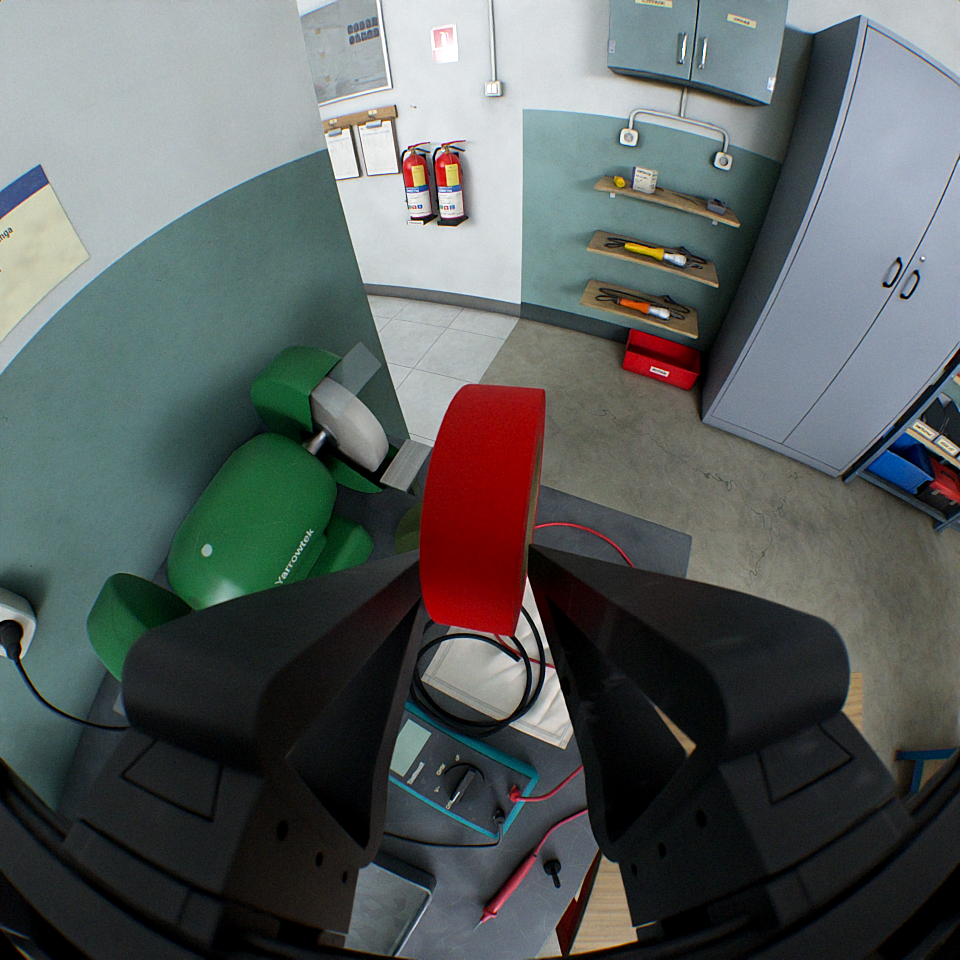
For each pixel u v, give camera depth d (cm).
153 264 28.3
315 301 57.8
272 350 53.2
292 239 46.8
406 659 6.9
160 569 41.8
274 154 35.2
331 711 5.6
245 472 27.3
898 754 58.8
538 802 27.0
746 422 143.6
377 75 102.2
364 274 221.0
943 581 93.5
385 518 45.3
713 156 91.0
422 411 168.6
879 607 97.8
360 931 17.7
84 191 15.7
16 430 18.2
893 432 98.8
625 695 5.9
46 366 20.1
